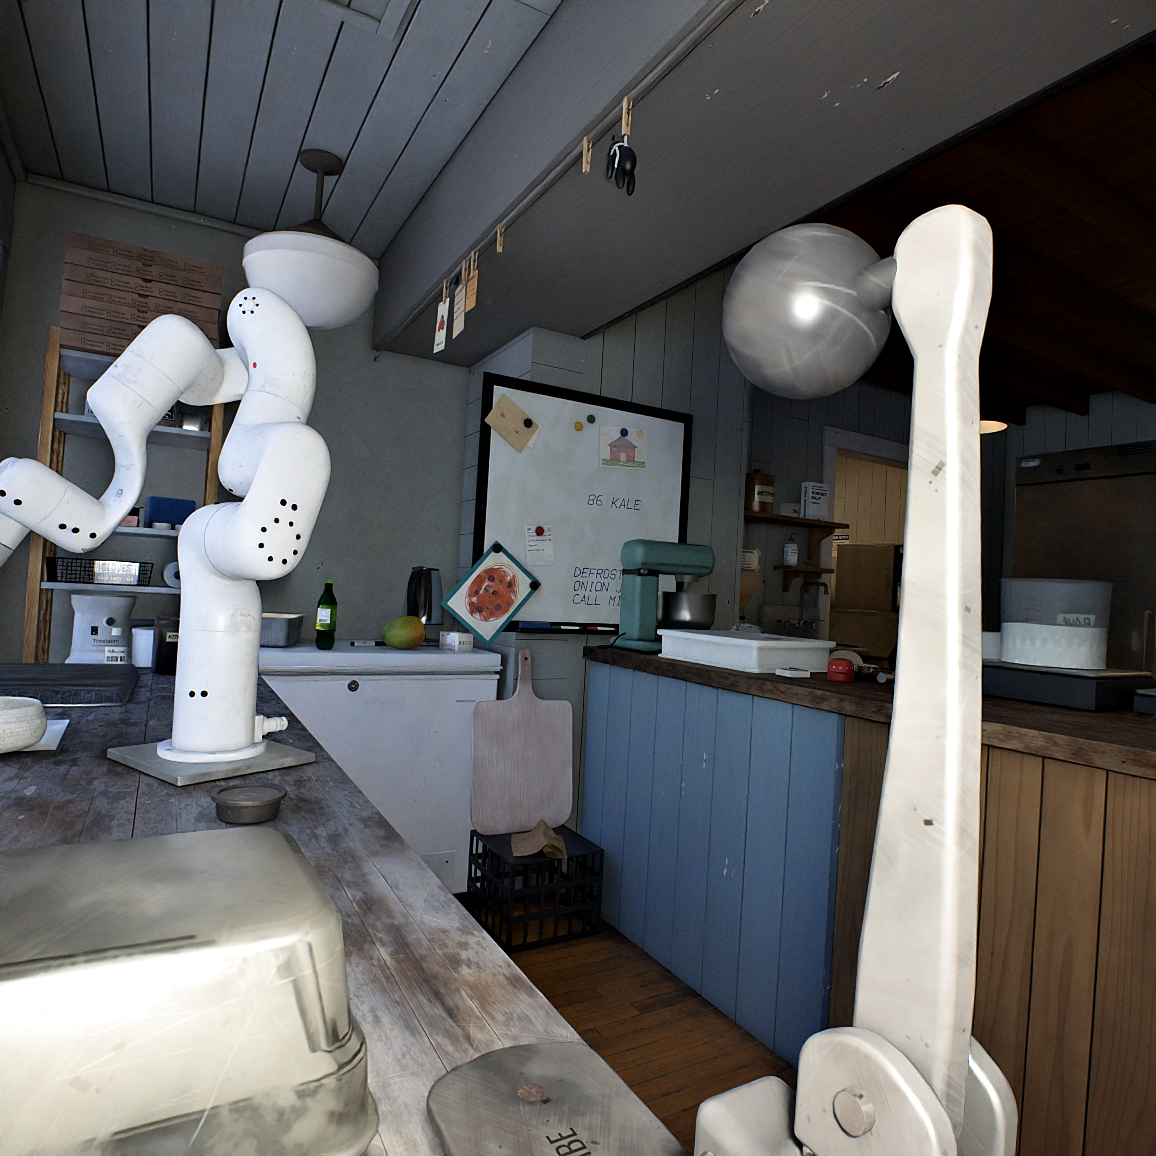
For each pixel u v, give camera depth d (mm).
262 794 721
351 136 2099
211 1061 203
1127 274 2986
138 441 935
